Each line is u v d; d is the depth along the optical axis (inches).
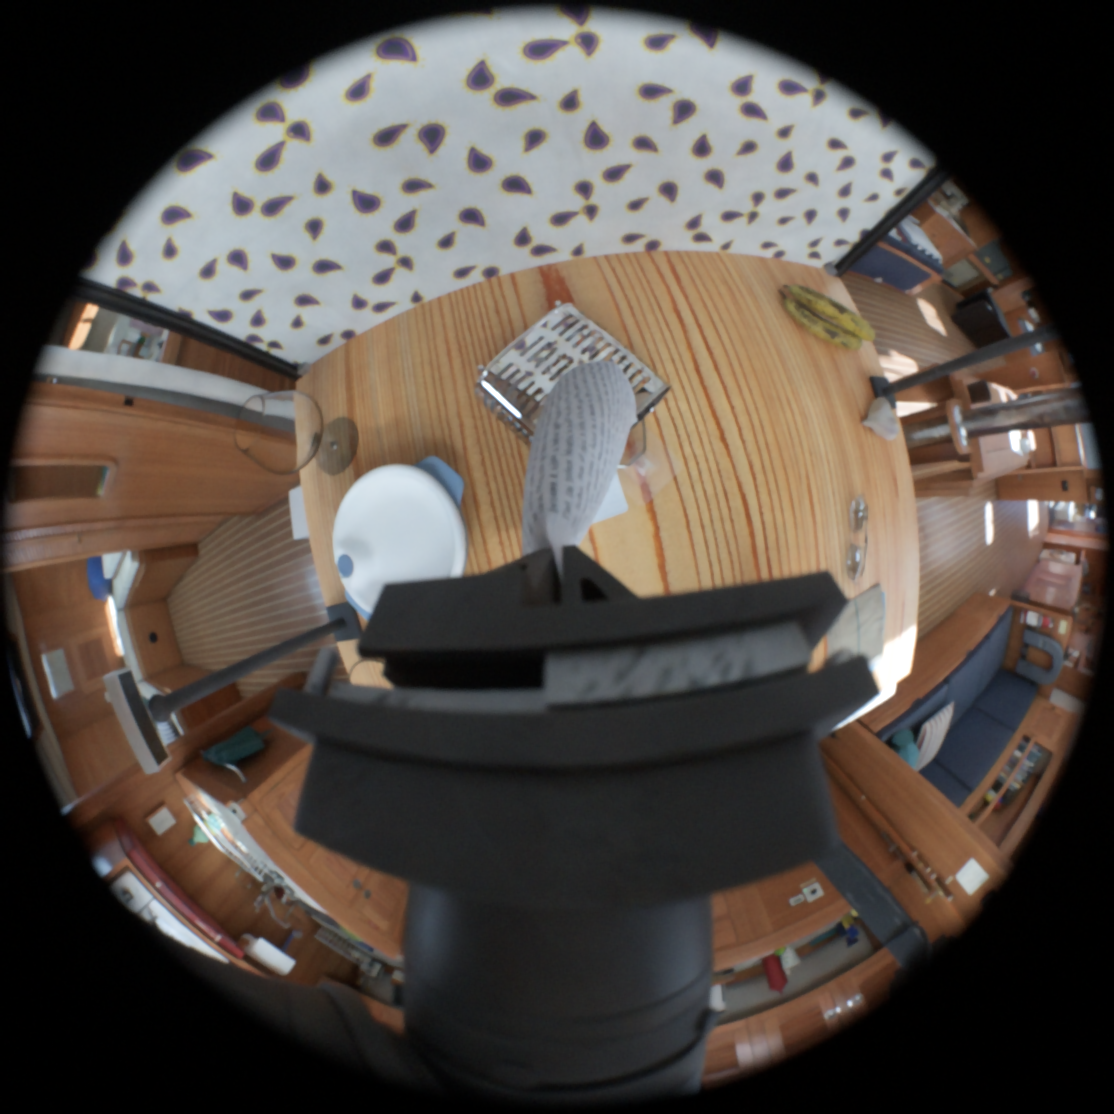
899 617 14.01
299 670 53.04
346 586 14.59
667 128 3.99
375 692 1.98
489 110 3.11
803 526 14.24
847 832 24.35
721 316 13.24
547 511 4.10
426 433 15.33
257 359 11.28
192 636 58.48
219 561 52.88
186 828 12.50
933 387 16.62
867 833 21.39
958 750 20.46
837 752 37.20
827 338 11.75
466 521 15.67
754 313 12.95
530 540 4.72
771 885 23.48
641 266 13.21
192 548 51.60
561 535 4.11
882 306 32.52
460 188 7.01
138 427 9.87
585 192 8.35
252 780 20.61
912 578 13.60
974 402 10.23
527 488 5.36
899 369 34.80
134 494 16.07
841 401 13.02
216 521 48.57
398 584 2.33
